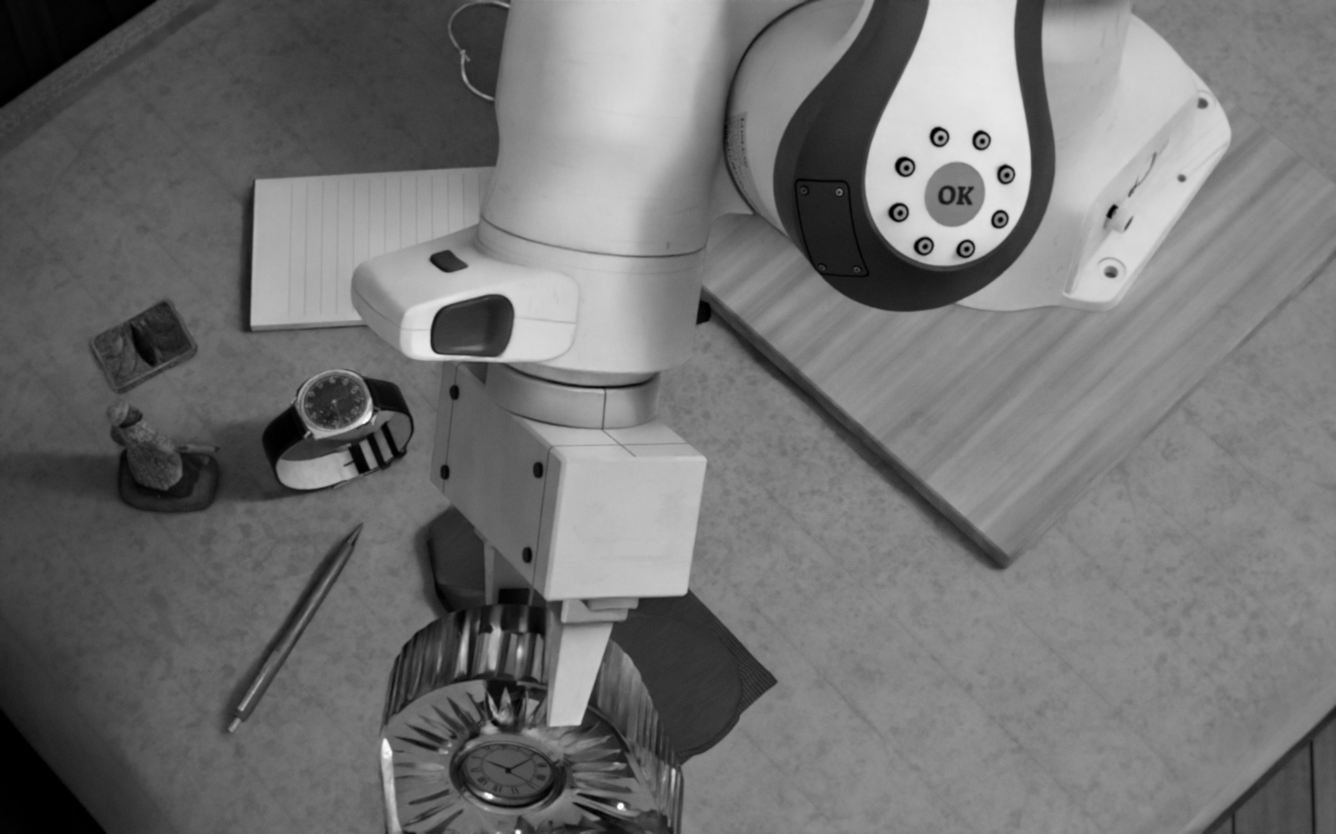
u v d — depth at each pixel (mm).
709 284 1561
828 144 961
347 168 1620
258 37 1665
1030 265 1523
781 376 1551
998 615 1479
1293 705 1477
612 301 1029
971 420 1519
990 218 971
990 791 1430
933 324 1548
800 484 1519
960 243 970
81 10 1687
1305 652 1475
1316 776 1974
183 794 1437
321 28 1668
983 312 1552
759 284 1561
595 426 1054
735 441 1532
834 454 1528
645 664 1458
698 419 1538
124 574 1492
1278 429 1532
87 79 1652
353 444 1532
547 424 1053
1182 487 1515
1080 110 1422
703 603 1484
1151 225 1569
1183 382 1530
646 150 1015
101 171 1619
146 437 1459
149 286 1582
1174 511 1508
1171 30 1667
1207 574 1489
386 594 1487
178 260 1590
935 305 1003
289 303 1567
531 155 1025
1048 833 1421
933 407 1523
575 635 1071
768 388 1548
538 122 1016
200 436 1534
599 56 1002
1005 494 1497
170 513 1511
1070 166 1467
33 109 1652
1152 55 1538
